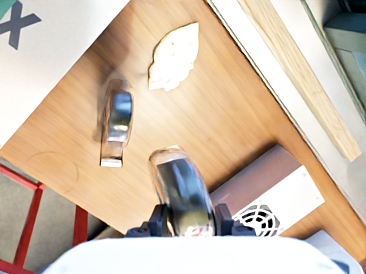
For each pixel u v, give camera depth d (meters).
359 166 0.504
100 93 0.353
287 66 0.363
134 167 0.408
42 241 1.548
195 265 0.090
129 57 0.344
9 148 0.353
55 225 1.527
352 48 0.353
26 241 1.009
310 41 0.381
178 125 0.397
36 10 0.229
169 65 0.353
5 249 1.512
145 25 0.334
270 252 0.103
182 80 0.366
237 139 0.431
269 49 0.368
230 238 0.121
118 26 0.327
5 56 0.237
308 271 0.089
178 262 0.093
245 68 0.387
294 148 0.466
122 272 0.087
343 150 0.447
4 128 0.260
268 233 0.447
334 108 0.407
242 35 0.355
